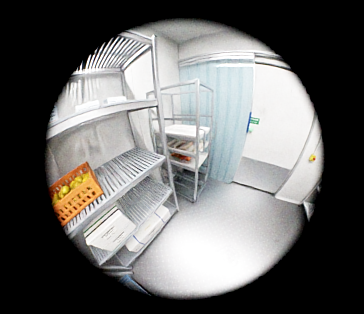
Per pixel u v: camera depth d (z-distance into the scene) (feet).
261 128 3.072
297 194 2.734
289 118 2.120
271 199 3.672
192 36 2.000
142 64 1.995
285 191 3.212
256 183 4.333
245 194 4.348
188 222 3.458
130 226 1.614
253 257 1.740
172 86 1.854
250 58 1.660
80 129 1.335
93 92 1.294
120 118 2.194
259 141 3.369
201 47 2.333
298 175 2.502
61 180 0.890
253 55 1.458
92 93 1.284
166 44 2.194
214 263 1.940
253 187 4.657
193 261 2.092
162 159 2.075
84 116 0.632
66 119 0.453
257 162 3.835
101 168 1.828
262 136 3.191
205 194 4.702
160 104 1.557
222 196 4.473
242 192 4.498
